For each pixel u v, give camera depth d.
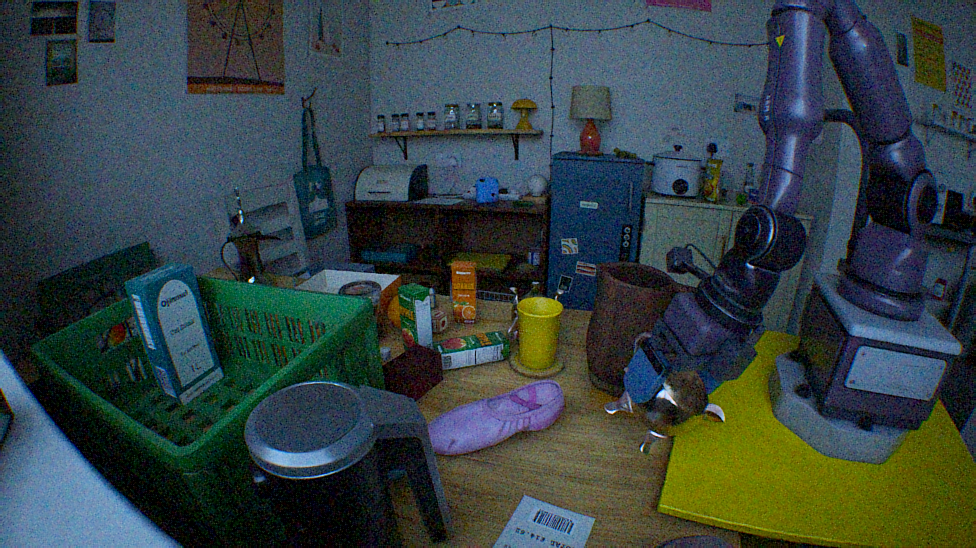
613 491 0.386
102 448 0.293
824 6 0.227
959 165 1.192
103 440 0.282
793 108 0.241
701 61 1.602
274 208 1.565
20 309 0.603
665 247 1.624
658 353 0.339
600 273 0.546
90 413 0.262
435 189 2.227
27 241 0.618
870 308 0.333
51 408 0.361
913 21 1.060
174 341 0.471
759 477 0.346
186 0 0.943
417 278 2.375
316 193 1.769
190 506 0.256
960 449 0.262
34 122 0.583
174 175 1.075
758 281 0.279
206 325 0.531
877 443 0.305
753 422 0.432
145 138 0.943
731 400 0.482
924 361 0.267
